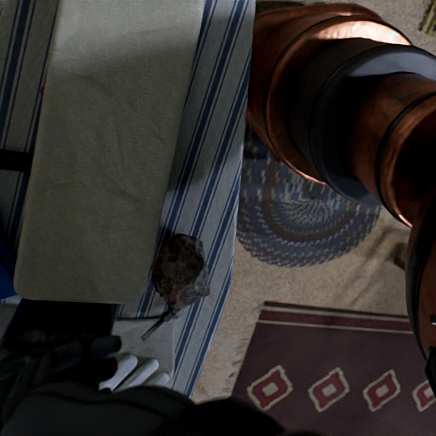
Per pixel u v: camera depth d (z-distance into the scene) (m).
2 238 0.382
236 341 1.589
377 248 1.636
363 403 1.888
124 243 0.305
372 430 1.964
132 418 0.131
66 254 0.296
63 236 0.291
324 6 1.023
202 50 0.387
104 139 0.278
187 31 0.271
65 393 0.148
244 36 0.393
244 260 1.487
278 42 0.885
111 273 0.309
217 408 0.120
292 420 1.798
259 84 0.885
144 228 0.306
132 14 0.260
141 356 0.471
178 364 0.490
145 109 0.280
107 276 0.309
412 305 0.319
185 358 0.490
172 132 0.290
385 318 1.760
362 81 0.643
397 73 0.650
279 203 1.448
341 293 1.657
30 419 0.143
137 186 0.294
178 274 0.385
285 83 0.797
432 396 2.007
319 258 1.569
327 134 0.655
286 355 1.674
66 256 0.296
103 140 0.278
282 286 1.568
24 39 0.345
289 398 1.752
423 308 0.303
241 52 0.397
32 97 0.360
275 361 1.667
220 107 0.408
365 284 1.677
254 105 0.947
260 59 0.939
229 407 0.121
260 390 1.694
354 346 1.761
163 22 0.266
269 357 1.653
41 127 0.267
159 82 0.277
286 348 1.662
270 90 0.798
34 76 0.356
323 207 1.504
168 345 0.475
